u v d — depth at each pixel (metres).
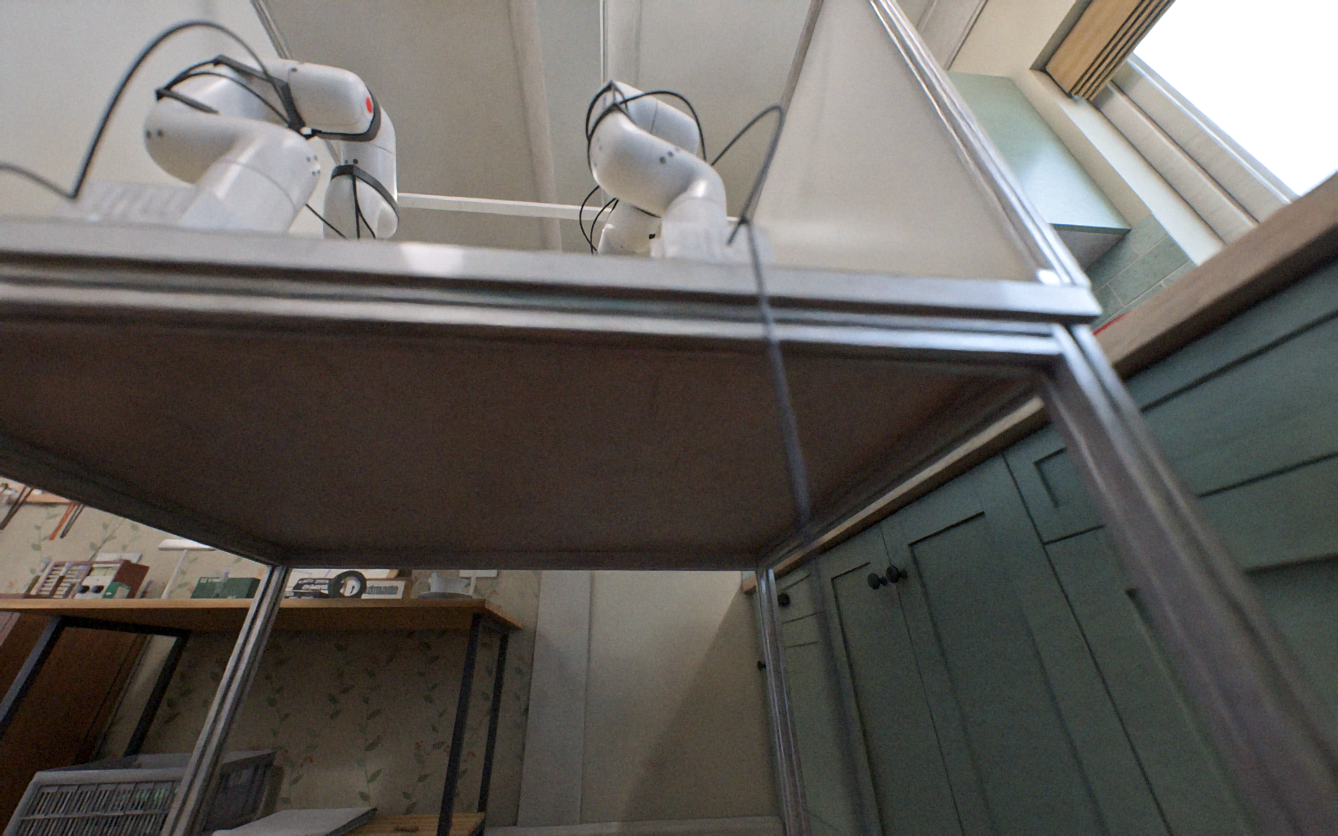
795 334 0.354
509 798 1.451
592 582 1.797
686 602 1.790
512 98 1.773
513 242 2.359
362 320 0.327
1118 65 1.118
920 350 0.366
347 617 1.313
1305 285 0.383
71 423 0.521
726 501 0.786
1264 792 0.252
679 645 1.712
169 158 0.503
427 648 1.636
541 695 1.591
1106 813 0.522
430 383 0.461
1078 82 1.188
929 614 0.824
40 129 0.600
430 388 0.469
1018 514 0.646
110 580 1.481
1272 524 0.398
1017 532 0.646
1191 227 0.961
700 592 1.813
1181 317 0.434
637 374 0.452
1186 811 0.451
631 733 1.564
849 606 1.106
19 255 0.317
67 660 1.345
